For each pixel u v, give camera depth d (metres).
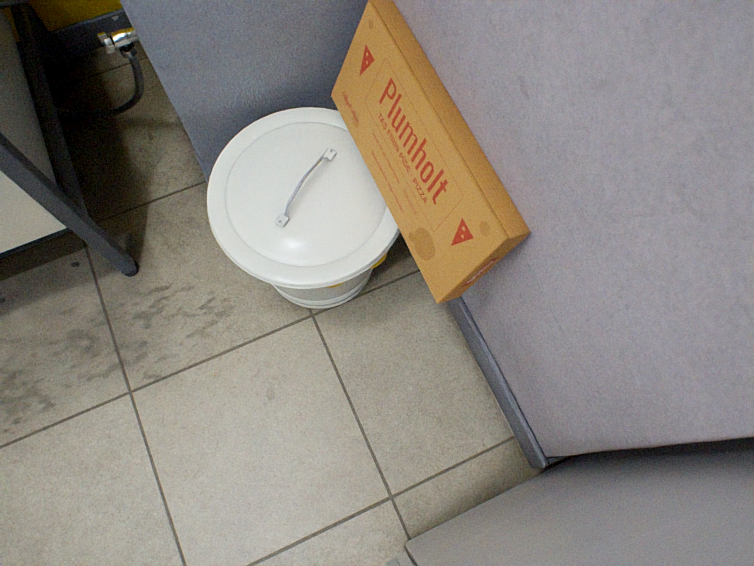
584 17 0.471
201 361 1.154
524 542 0.619
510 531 0.706
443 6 0.704
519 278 0.821
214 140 1.044
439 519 1.064
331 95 0.986
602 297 0.624
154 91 1.371
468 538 0.788
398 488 1.081
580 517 0.611
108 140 1.322
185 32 0.799
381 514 1.065
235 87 0.943
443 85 0.796
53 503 1.056
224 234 0.914
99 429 1.103
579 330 0.707
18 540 1.032
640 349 0.593
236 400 1.129
